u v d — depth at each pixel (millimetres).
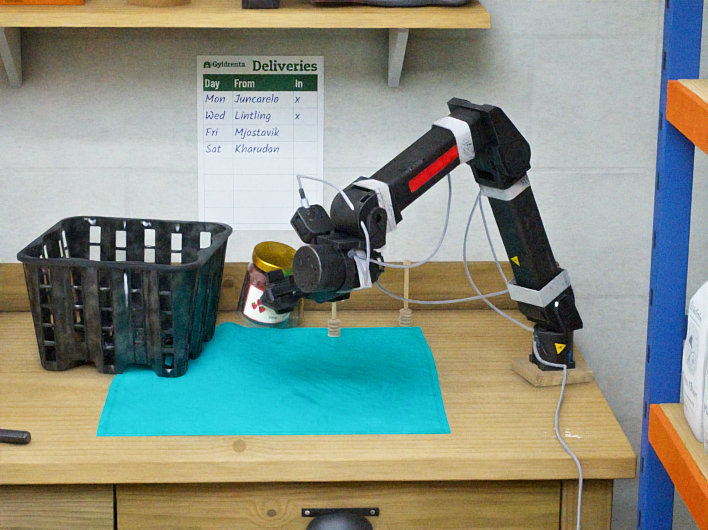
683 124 2206
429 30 3086
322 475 2480
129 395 2705
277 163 3130
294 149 3126
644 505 2440
